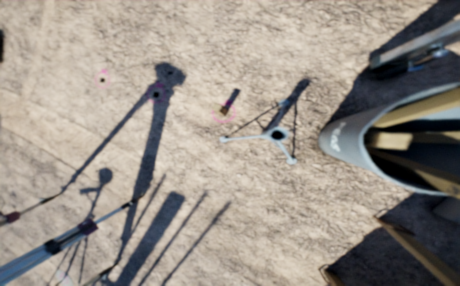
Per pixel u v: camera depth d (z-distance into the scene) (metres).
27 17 0.795
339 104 0.462
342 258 0.538
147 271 0.866
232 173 0.606
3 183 1.199
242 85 0.536
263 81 0.513
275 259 0.615
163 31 0.588
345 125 0.347
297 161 0.526
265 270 0.638
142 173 0.747
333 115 0.471
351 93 0.449
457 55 0.374
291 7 0.455
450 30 0.262
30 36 0.814
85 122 0.804
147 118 0.681
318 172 0.512
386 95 0.426
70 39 0.734
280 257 0.607
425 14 0.378
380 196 0.472
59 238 0.497
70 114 0.827
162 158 0.695
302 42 0.462
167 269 0.814
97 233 0.944
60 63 0.782
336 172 0.496
